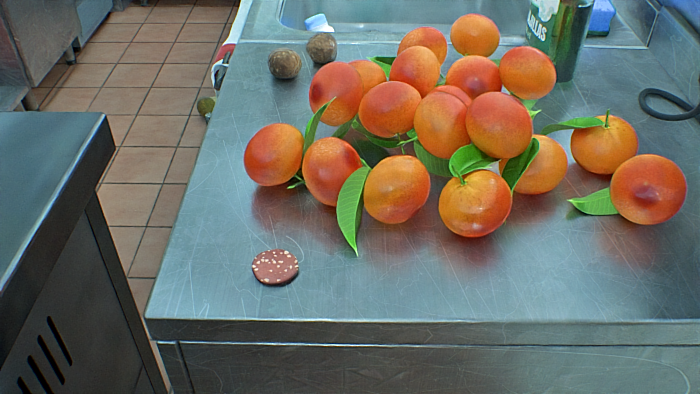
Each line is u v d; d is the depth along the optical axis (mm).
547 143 513
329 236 495
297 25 1056
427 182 482
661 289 452
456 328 434
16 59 2008
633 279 460
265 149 500
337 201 498
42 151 496
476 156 503
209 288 451
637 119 633
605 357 457
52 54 2212
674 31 693
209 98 2146
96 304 594
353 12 1198
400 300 444
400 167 470
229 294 447
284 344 450
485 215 460
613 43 771
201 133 2117
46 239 439
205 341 451
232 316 432
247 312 434
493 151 483
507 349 451
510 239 493
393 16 1202
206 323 434
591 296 447
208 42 2663
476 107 483
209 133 607
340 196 488
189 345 452
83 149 500
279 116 631
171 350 460
